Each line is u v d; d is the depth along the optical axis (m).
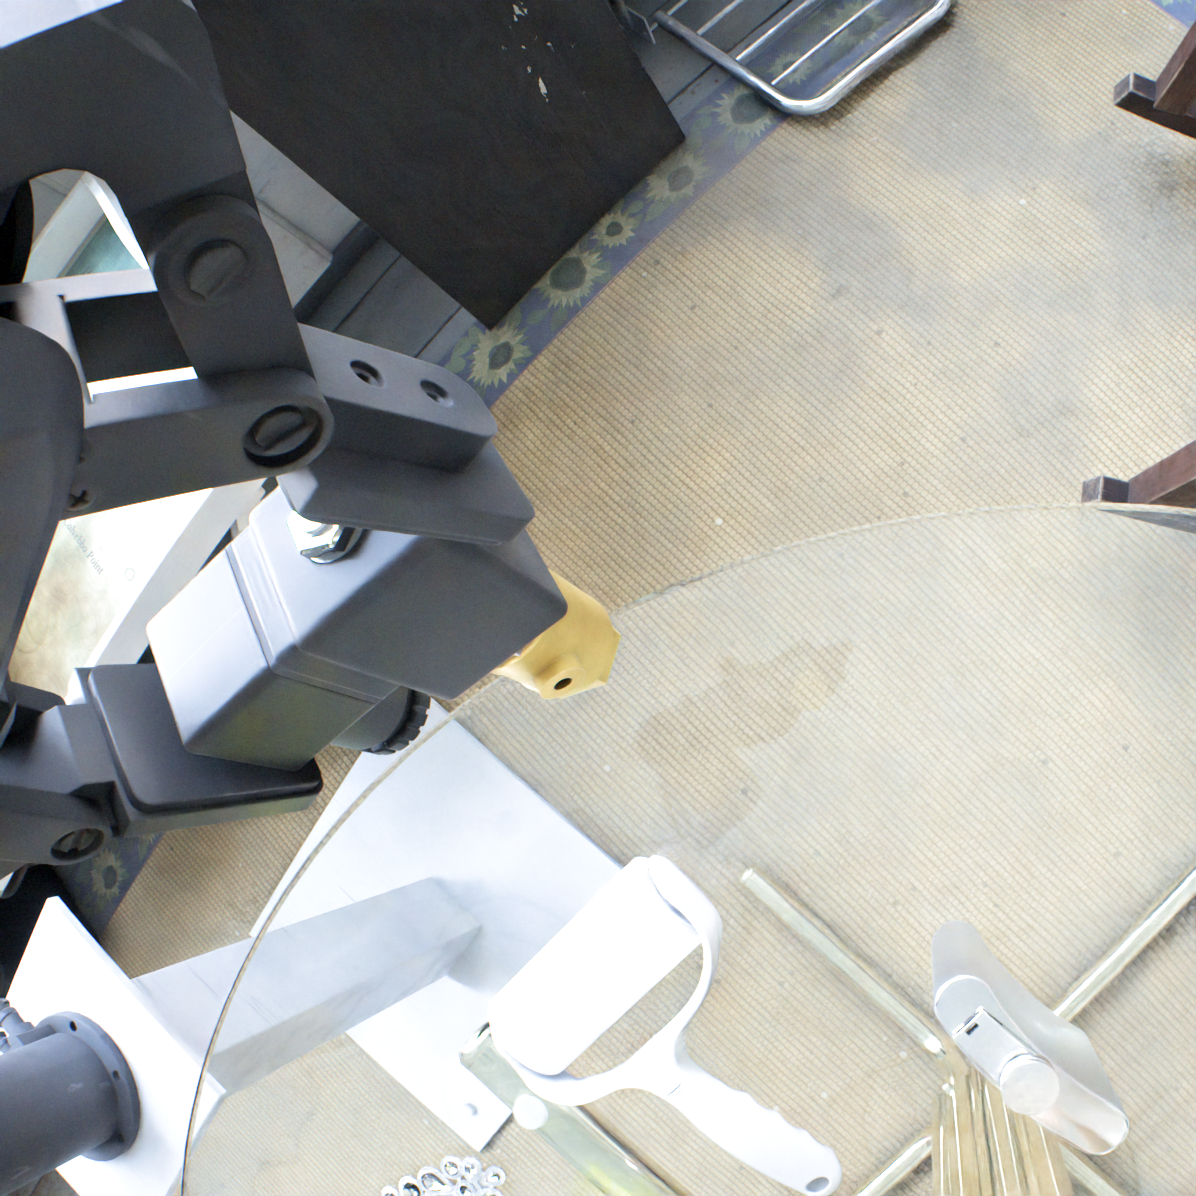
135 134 0.056
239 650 0.127
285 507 0.127
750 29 1.081
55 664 0.761
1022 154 1.067
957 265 1.090
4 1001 0.569
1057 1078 0.323
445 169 0.894
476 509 0.120
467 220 0.973
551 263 1.120
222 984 0.748
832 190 1.093
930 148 1.076
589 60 0.897
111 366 0.086
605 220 1.119
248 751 0.139
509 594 0.145
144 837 1.261
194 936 1.269
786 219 1.101
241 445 0.086
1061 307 1.085
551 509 1.162
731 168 1.100
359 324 1.165
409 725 0.173
